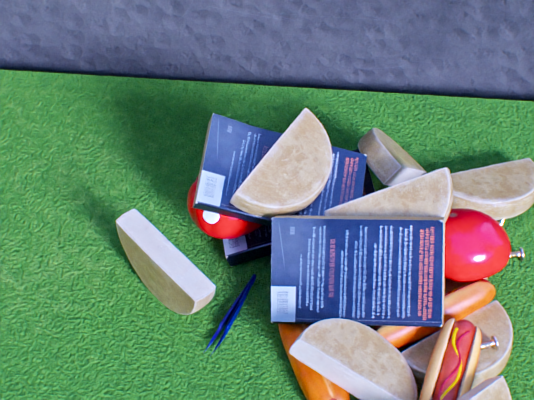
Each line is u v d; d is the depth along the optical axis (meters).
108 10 1.920
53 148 1.827
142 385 1.556
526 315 1.644
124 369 1.571
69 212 1.744
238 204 1.593
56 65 1.984
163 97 1.905
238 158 1.631
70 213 1.743
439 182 1.580
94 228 1.726
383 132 1.759
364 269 1.560
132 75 1.988
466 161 1.830
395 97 1.918
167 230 1.727
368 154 1.680
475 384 1.555
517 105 1.913
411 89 1.976
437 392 1.507
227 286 1.664
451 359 1.520
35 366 1.571
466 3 1.879
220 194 1.606
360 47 1.935
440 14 1.893
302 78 1.974
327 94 1.919
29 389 1.548
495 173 1.765
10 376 1.560
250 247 1.669
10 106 1.883
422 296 1.547
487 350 1.568
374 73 1.962
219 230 1.644
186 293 1.571
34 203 1.754
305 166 1.614
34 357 1.580
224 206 1.600
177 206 1.757
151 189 1.777
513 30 1.902
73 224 1.730
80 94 1.905
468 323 1.539
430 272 1.546
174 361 1.581
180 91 1.915
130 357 1.584
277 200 1.589
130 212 1.633
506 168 1.775
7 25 1.945
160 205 1.757
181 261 1.594
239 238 1.683
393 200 1.586
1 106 1.883
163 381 1.561
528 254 1.714
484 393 1.482
